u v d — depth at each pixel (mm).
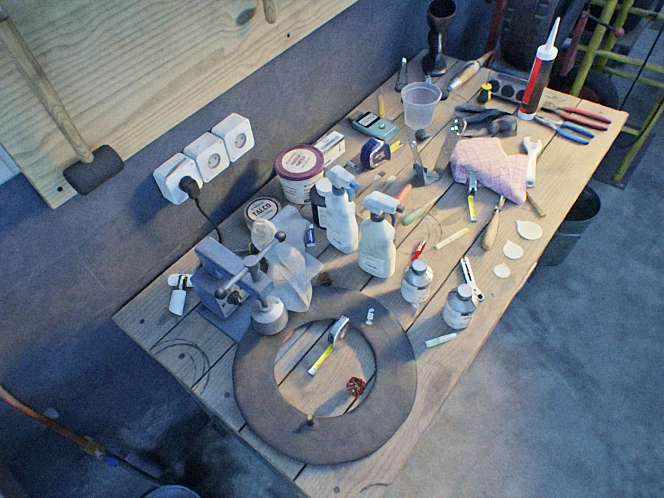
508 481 1609
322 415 920
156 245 1126
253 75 1113
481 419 1742
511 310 2010
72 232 924
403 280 1028
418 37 1674
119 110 850
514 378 1828
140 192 1011
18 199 807
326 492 836
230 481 1671
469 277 1090
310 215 1247
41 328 974
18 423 1047
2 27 611
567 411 1737
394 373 950
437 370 960
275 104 1227
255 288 863
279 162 1220
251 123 1188
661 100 1924
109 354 1177
